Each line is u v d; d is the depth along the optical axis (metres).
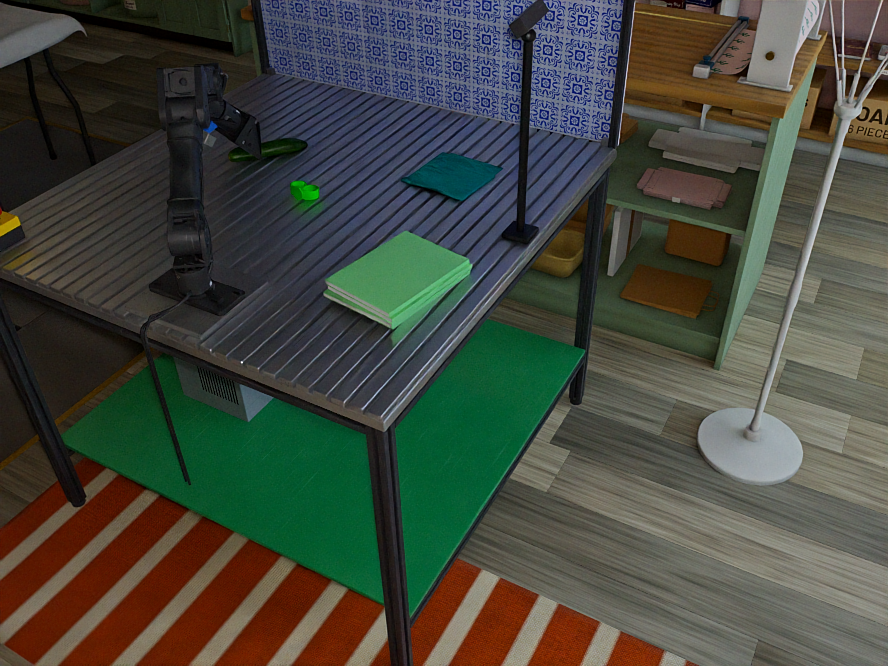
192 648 1.977
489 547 2.197
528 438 2.197
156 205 1.918
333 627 2.016
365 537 1.946
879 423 2.524
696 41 2.520
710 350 2.746
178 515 2.293
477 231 1.794
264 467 2.122
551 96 2.115
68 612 2.056
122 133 4.228
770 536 2.206
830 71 3.978
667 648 1.960
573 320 2.951
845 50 3.693
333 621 2.028
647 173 2.665
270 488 2.067
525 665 1.929
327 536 1.950
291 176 2.005
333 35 2.342
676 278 2.907
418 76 2.279
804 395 2.628
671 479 2.368
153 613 2.053
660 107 4.146
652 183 2.620
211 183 1.985
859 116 3.740
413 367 1.449
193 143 1.588
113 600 2.083
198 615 2.047
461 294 1.615
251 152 2.029
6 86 4.761
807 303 3.004
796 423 2.532
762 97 2.186
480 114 2.249
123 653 1.966
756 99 2.177
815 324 2.908
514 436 2.193
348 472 2.105
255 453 2.161
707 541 2.198
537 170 2.006
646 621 2.017
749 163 2.706
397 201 1.901
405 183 1.967
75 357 2.840
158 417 2.272
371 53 2.313
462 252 1.731
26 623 2.031
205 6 4.920
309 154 2.094
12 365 1.992
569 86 2.075
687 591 2.080
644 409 2.592
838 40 3.835
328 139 2.159
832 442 2.467
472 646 1.970
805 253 2.031
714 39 2.531
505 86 2.164
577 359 2.431
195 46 5.202
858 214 3.482
